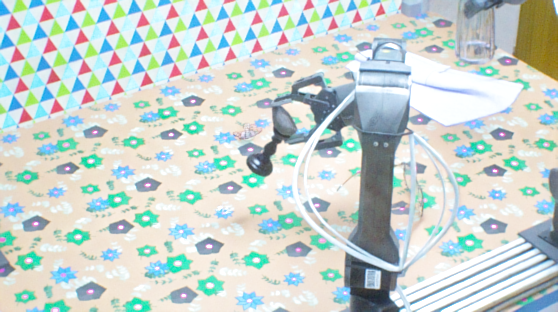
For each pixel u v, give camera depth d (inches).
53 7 94.69
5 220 86.89
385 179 68.18
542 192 90.10
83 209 88.12
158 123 98.77
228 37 106.33
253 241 84.76
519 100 102.19
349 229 86.01
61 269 81.93
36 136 97.01
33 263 82.50
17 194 89.79
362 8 113.95
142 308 78.39
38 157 94.27
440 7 159.70
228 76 105.76
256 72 106.40
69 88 99.23
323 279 81.05
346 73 106.27
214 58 106.55
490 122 99.00
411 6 115.48
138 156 94.40
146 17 100.28
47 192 90.03
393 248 70.14
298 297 79.40
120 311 78.12
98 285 80.44
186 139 96.61
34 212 87.77
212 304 78.77
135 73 102.38
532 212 87.84
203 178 91.70
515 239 84.97
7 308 78.32
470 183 91.15
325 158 94.17
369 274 70.72
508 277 79.70
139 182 91.22
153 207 88.35
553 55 156.80
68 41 97.00
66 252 83.60
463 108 100.61
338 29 113.47
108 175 92.05
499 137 96.95
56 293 79.69
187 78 105.44
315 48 110.44
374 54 77.18
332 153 94.81
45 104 98.61
